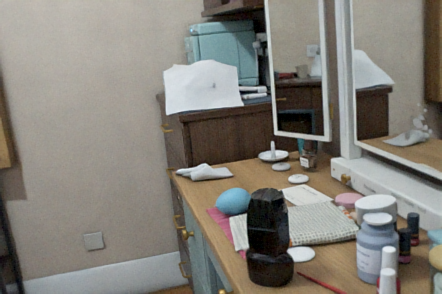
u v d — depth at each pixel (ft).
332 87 4.409
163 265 7.037
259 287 2.350
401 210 2.954
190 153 4.700
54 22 5.954
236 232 2.957
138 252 6.950
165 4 6.230
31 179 6.337
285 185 3.806
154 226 6.915
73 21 6.006
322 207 3.144
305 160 4.068
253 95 4.990
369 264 2.231
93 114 6.337
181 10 6.297
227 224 3.150
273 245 2.270
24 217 6.432
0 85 5.971
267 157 4.611
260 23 6.062
